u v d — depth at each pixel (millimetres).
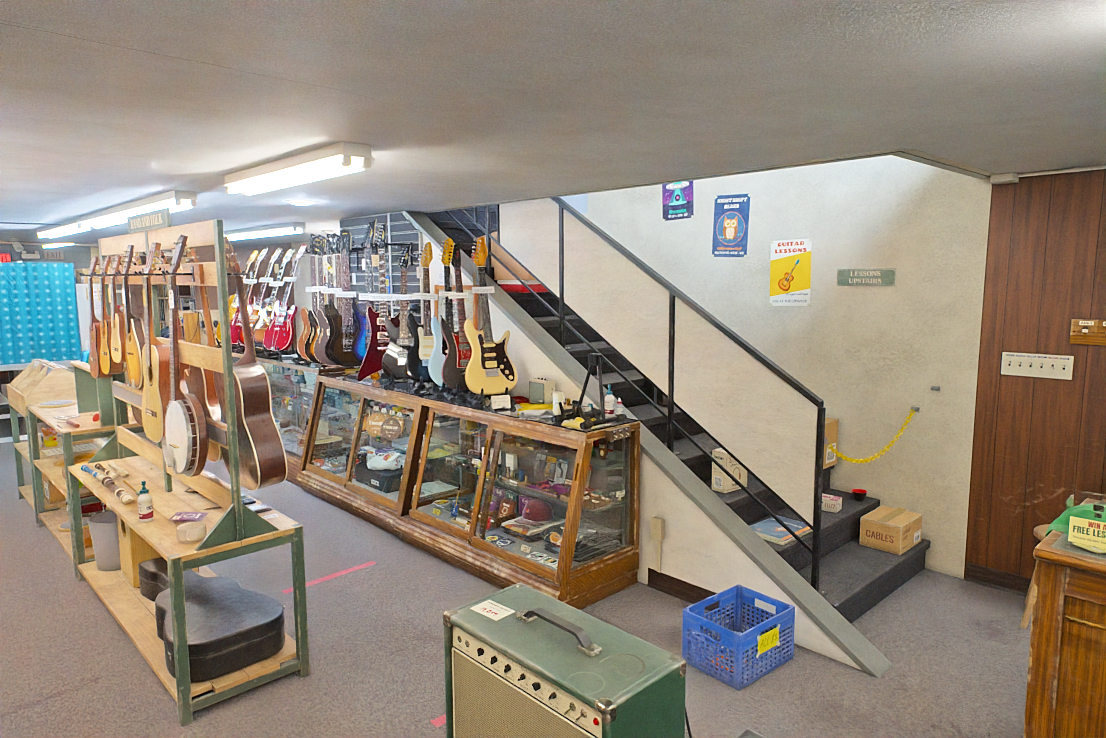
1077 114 2288
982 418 3845
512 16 1378
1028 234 3620
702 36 1499
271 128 2396
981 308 3800
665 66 1708
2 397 8882
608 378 4433
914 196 3987
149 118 2253
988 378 3807
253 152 2851
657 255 5315
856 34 1499
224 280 2675
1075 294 3505
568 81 1832
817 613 3210
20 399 5016
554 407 3855
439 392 4517
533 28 1444
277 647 3024
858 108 2158
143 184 3822
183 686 2707
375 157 2968
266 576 4064
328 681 3005
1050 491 3656
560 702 1401
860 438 4332
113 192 4178
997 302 3744
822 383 4474
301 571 2988
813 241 4430
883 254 4135
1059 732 2056
